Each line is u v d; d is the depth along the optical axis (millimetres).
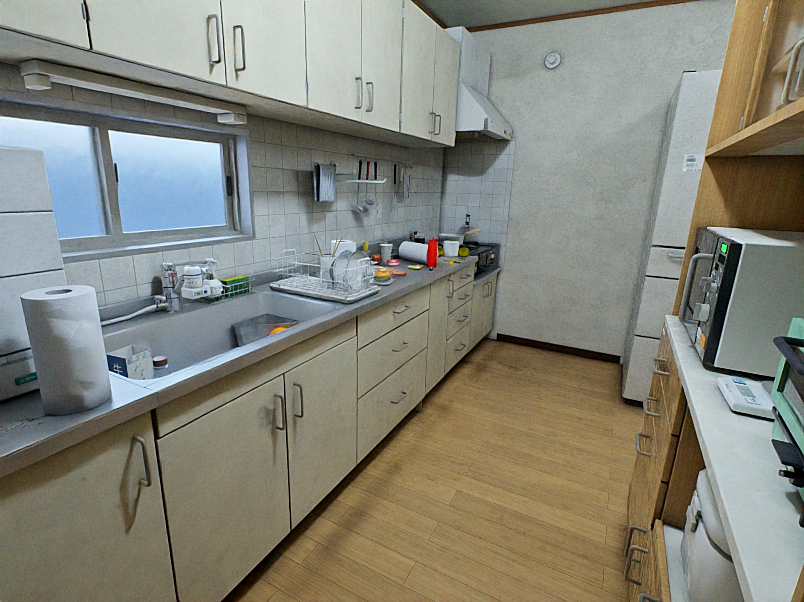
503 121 3234
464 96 2835
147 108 1415
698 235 1356
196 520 1136
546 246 3445
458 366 3225
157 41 1080
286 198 2056
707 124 2204
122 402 901
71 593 874
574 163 3218
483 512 1778
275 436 1373
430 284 2360
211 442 1142
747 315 972
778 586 467
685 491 1063
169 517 1059
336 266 1793
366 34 1862
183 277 1456
